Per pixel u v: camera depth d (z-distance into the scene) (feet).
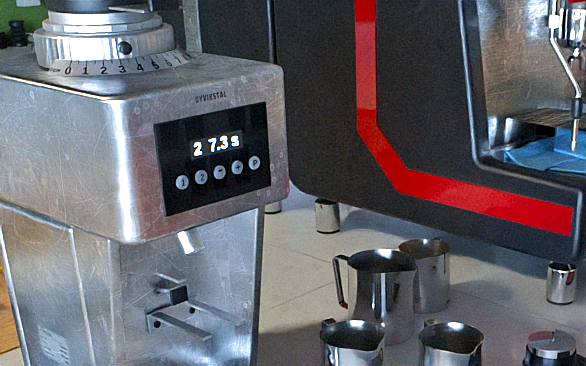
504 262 4.982
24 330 3.284
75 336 3.041
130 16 2.727
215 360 3.453
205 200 2.737
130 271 3.006
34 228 2.943
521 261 5.002
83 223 2.698
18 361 3.823
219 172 2.737
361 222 5.542
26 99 2.645
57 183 2.709
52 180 2.722
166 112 2.532
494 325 4.246
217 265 3.313
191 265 3.213
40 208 2.834
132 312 3.065
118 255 2.733
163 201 2.614
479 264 4.946
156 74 2.680
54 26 2.687
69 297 2.964
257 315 3.414
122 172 2.502
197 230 2.974
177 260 3.155
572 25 4.419
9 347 3.915
